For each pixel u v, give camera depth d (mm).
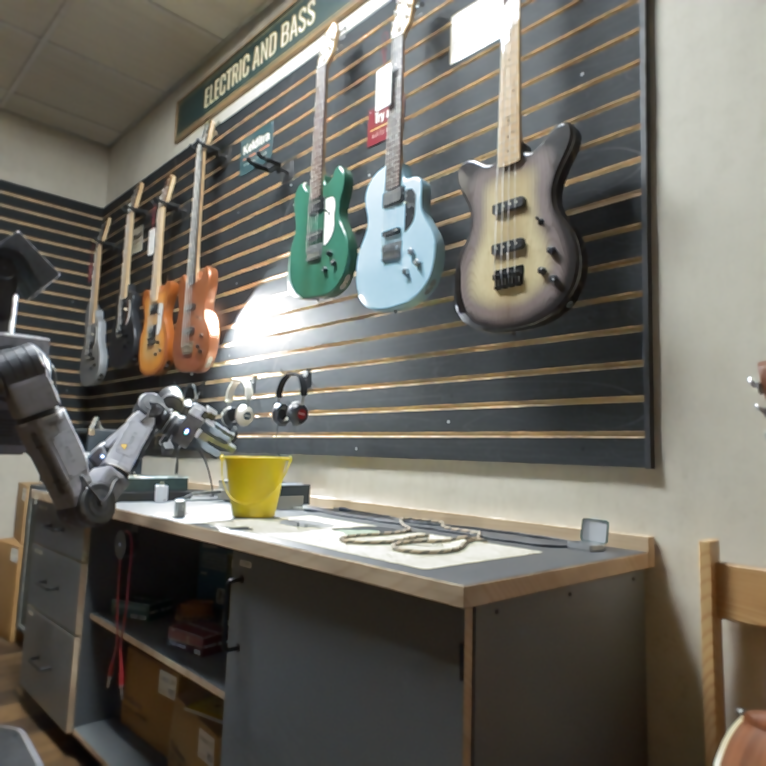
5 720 2245
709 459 1245
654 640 1288
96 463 1729
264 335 2458
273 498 1670
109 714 2072
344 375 2073
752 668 1157
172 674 1855
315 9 2431
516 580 969
